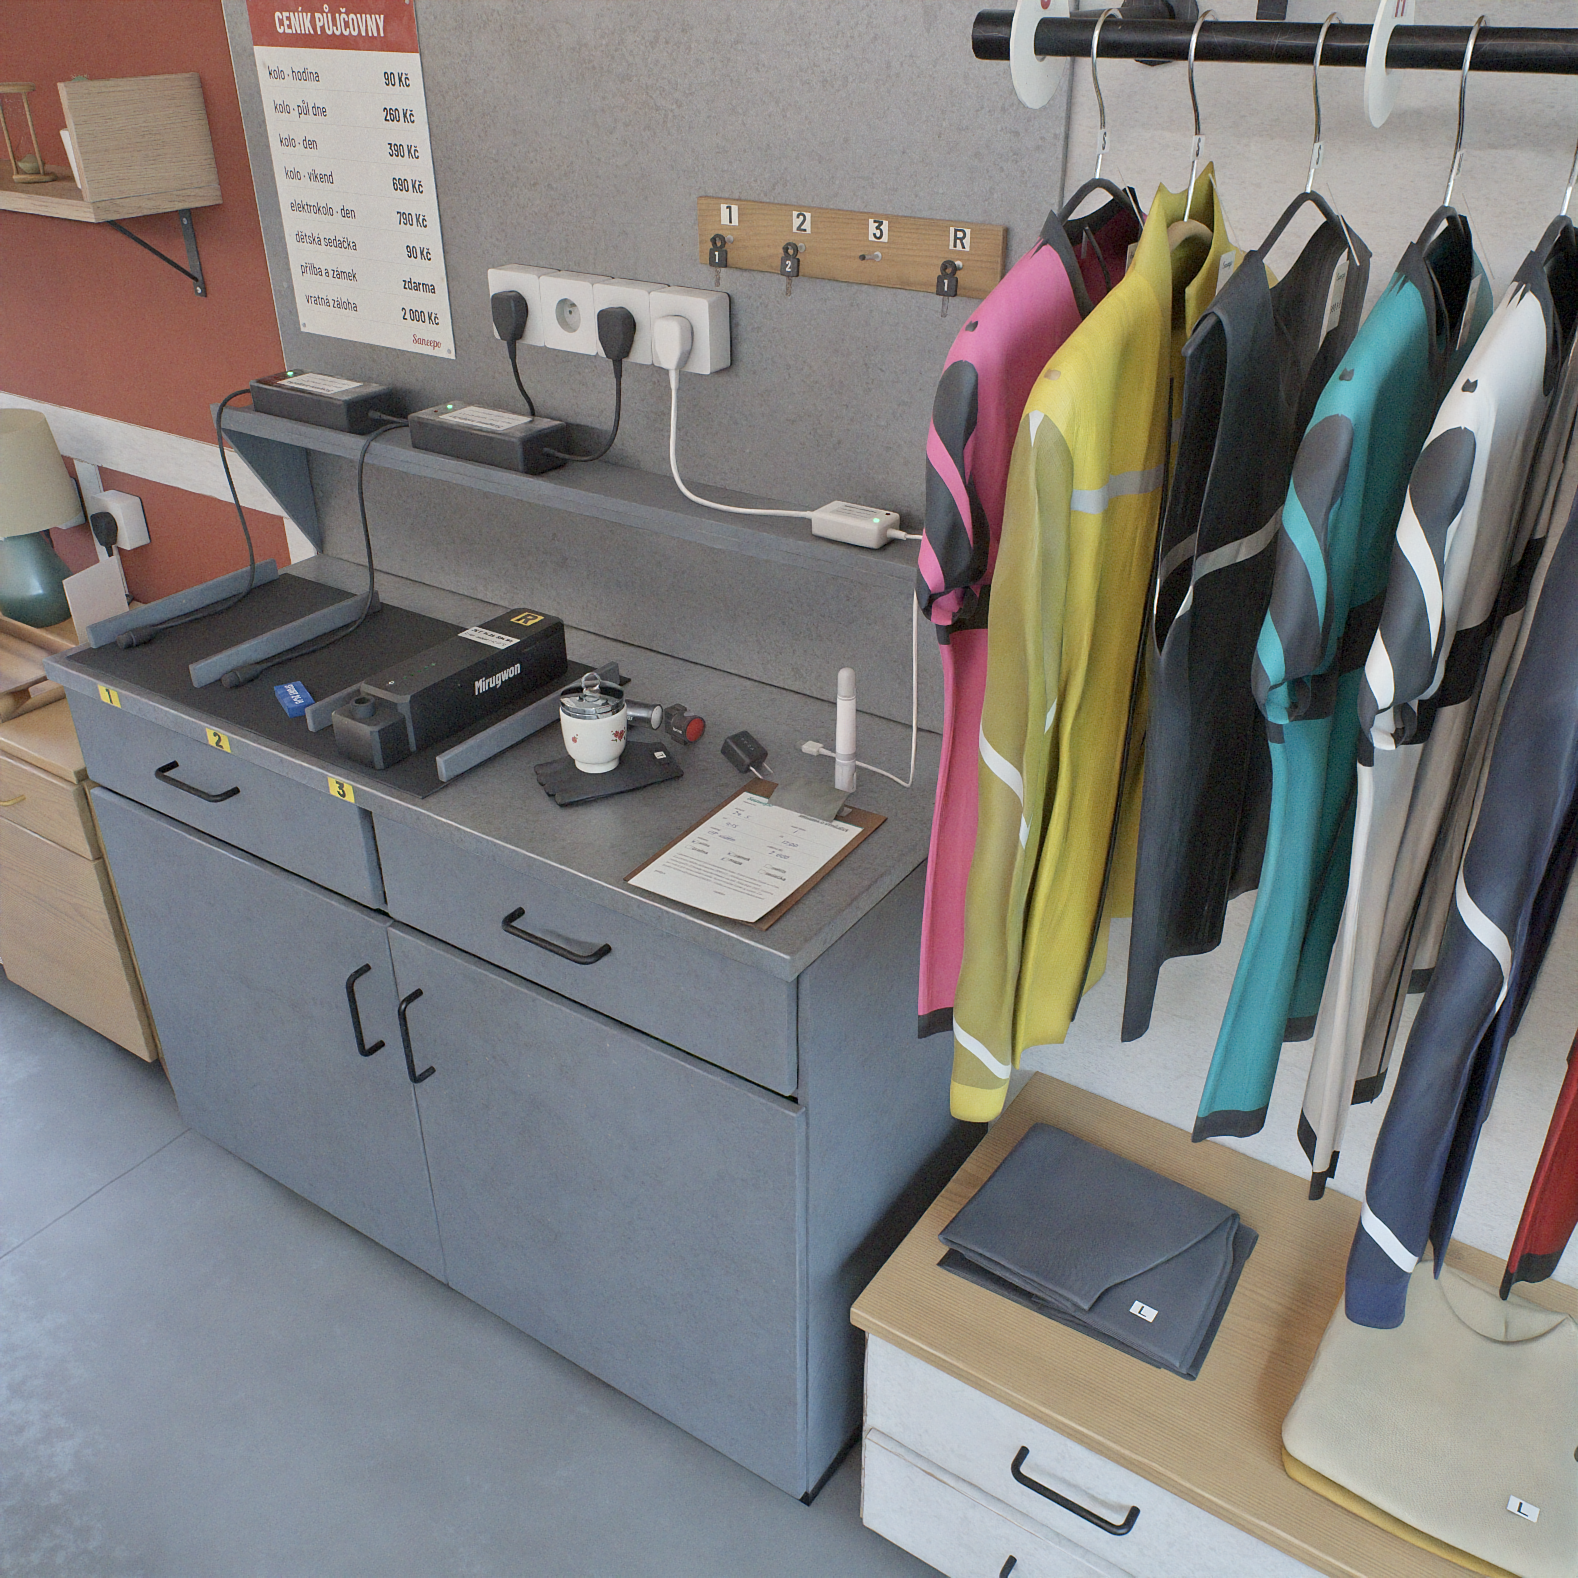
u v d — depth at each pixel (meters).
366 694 1.658
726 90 1.521
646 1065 1.555
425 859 1.624
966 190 1.420
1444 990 0.899
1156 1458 1.383
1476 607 0.965
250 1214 2.266
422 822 1.576
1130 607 1.108
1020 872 1.051
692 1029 1.483
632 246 1.670
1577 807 1.008
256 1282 2.150
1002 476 1.026
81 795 2.082
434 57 1.716
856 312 1.544
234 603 2.044
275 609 2.038
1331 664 0.945
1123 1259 1.550
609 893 1.447
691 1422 1.815
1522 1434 1.366
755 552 1.580
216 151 2.011
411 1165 1.946
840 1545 1.793
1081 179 1.368
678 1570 1.766
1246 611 1.082
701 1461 1.894
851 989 1.470
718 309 1.612
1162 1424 1.415
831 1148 1.537
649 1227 1.683
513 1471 1.882
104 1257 2.192
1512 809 0.839
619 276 1.698
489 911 1.597
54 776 2.098
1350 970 1.026
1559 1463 1.336
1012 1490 1.538
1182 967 1.677
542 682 1.817
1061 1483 1.487
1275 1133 1.702
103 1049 2.607
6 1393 1.986
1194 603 1.027
